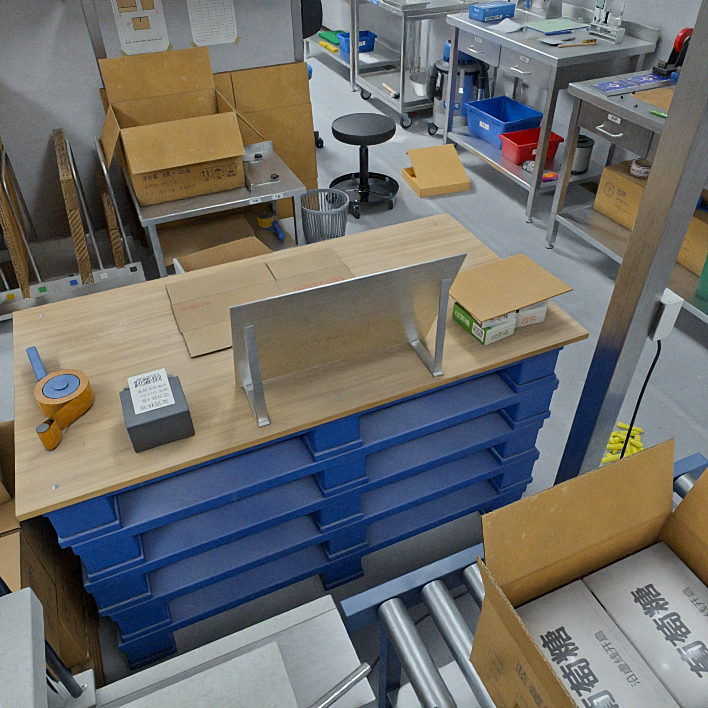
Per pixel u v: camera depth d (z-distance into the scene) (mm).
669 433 2187
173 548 1390
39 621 740
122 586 1383
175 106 2830
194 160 2572
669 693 816
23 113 2751
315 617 1061
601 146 3532
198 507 1320
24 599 731
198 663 1006
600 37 3041
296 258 1749
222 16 2837
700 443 2149
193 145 2562
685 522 935
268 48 3001
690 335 2606
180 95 2810
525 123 3587
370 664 1598
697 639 860
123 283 2788
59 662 893
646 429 2204
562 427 2218
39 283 2689
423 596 1100
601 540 912
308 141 3287
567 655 846
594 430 1296
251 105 3076
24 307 2658
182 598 1596
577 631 871
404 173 3800
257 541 1561
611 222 2955
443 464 1740
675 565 946
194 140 2561
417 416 1497
